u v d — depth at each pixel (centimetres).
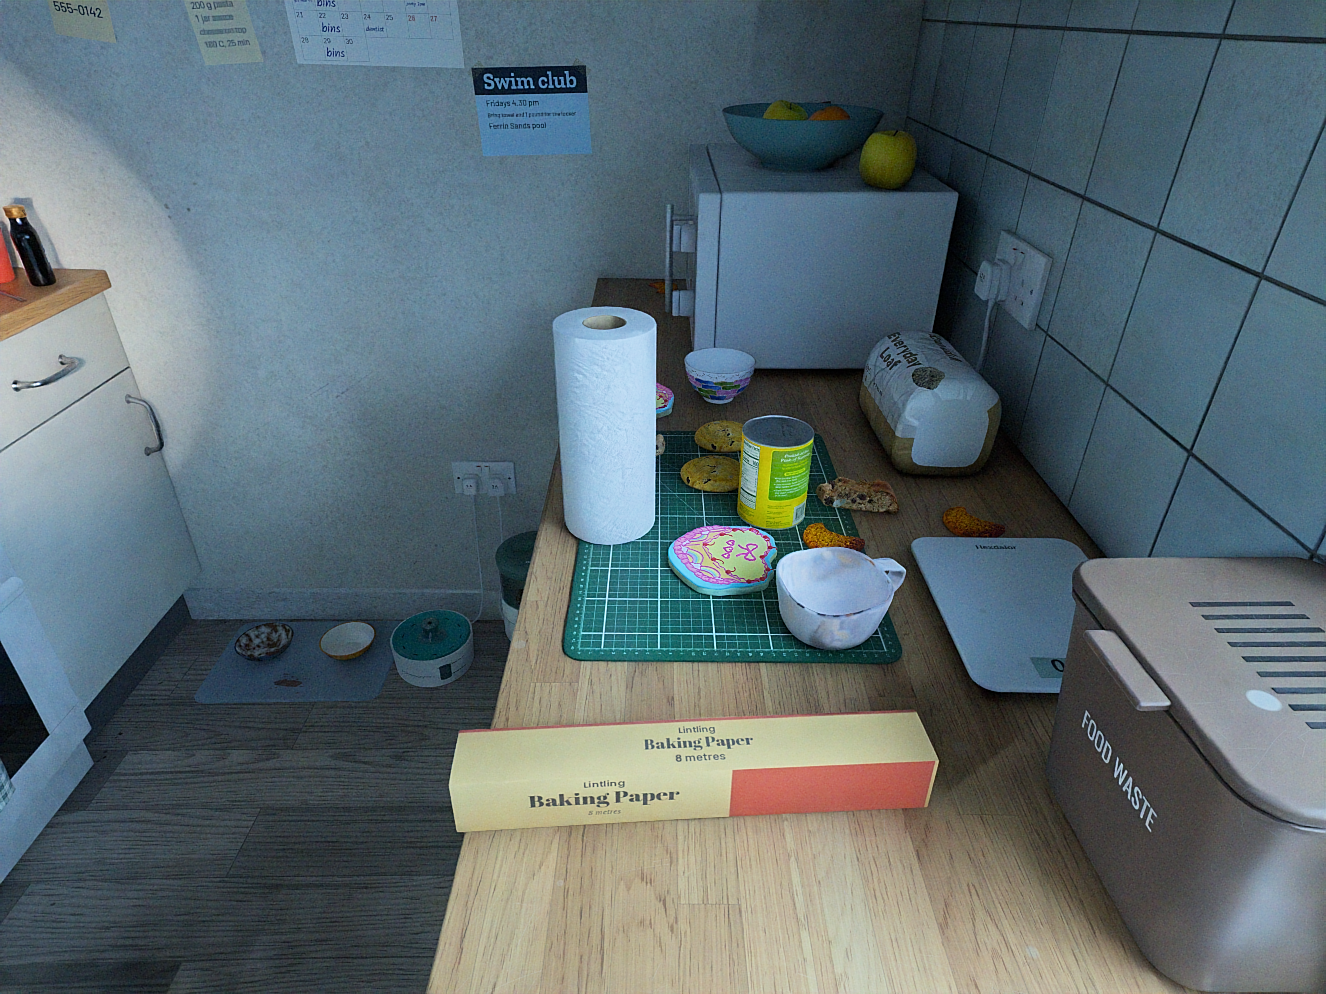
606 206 164.5
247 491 198.5
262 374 183.1
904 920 51.5
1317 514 58.8
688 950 49.7
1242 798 39.6
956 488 97.5
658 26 148.8
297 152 159.7
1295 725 42.1
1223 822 41.3
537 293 173.5
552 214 165.3
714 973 48.5
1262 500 63.9
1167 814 45.7
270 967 140.0
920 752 56.7
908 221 114.6
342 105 155.5
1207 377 70.1
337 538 205.5
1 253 159.6
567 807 55.9
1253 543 64.7
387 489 198.2
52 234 168.0
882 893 53.0
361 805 167.2
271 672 199.6
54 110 156.5
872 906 52.2
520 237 167.6
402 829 162.5
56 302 157.4
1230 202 67.9
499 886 53.1
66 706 160.9
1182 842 44.6
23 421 152.5
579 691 68.0
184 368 182.4
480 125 156.9
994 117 114.9
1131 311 81.2
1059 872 54.5
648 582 80.5
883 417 101.9
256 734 183.3
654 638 73.4
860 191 113.2
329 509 201.1
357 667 201.2
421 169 161.1
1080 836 55.8
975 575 79.5
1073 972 49.0
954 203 113.5
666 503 93.4
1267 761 40.0
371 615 216.3
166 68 152.7
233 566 209.9
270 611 215.5
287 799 168.5
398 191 163.2
